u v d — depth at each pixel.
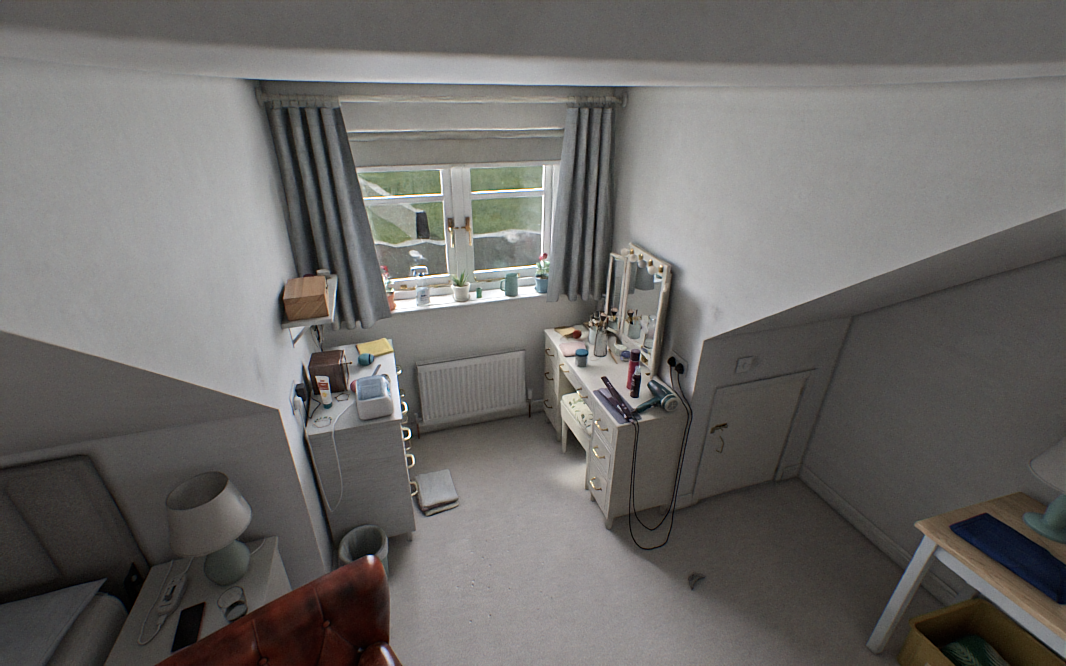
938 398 2.211
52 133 0.732
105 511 1.651
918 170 1.295
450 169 2.831
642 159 2.574
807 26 0.266
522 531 2.639
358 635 1.480
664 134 2.355
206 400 1.291
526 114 2.670
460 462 3.120
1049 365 1.851
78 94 0.812
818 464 2.893
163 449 1.679
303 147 2.231
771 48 0.265
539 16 0.222
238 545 1.754
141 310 0.890
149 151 1.020
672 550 2.541
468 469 3.064
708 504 2.828
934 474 2.276
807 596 2.326
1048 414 1.875
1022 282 1.887
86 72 0.847
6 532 1.562
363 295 2.616
